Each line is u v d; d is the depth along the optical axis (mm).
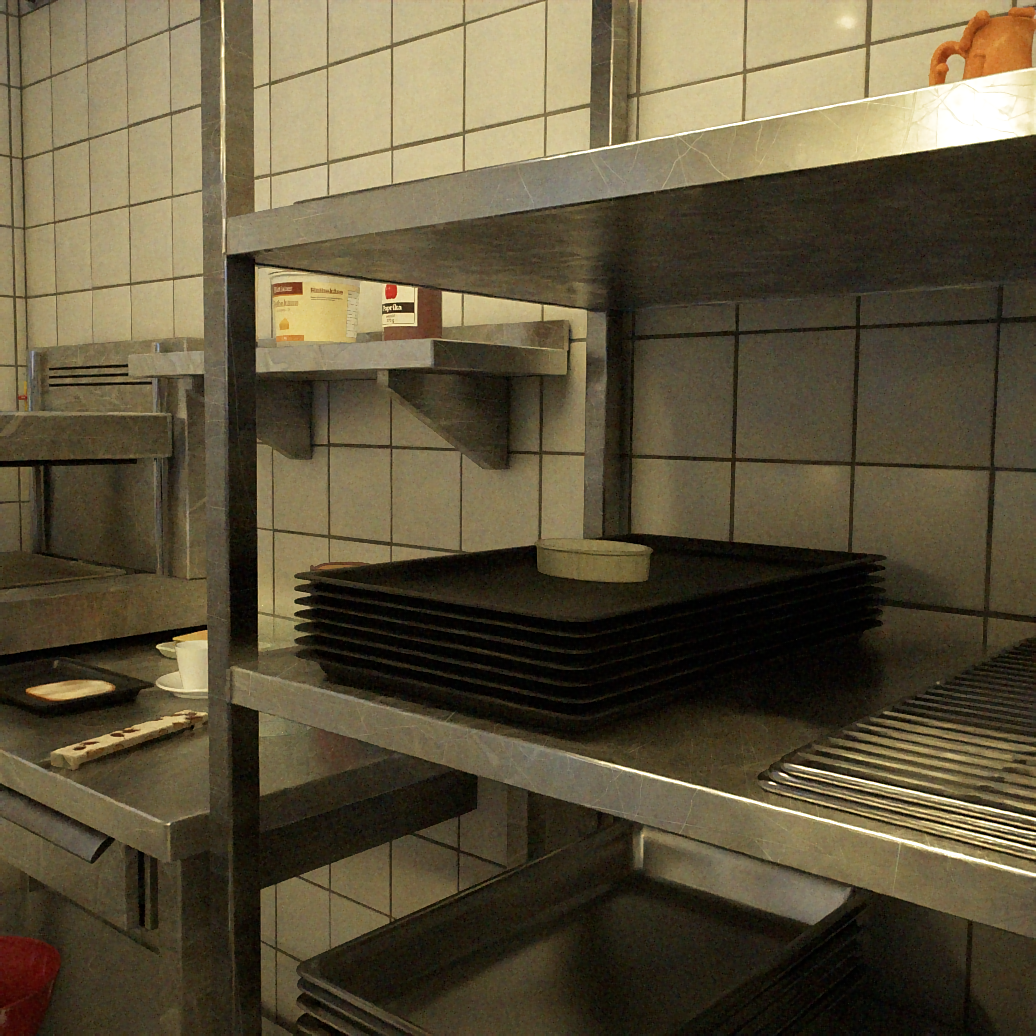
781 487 1318
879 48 1212
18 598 1720
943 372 1186
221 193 980
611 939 1205
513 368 1424
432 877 1747
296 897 1980
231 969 1039
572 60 1483
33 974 1943
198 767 1232
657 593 1006
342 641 954
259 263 1035
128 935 2373
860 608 1112
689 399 1393
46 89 2399
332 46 1792
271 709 977
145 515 2011
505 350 1411
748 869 1282
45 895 2488
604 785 741
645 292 1231
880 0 1209
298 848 1322
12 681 1608
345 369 1417
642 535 1353
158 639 1935
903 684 973
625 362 1454
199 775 1205
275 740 1339
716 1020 951
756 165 644
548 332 1513
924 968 1237
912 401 1210
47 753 1277
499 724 830
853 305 1248
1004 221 778
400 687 911
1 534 2503
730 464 1362
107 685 1539
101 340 2309
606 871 1342
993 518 1162
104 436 1799
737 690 944
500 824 1646
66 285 2391
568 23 1483
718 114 1344
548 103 1513
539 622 809
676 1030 911
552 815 1578
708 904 1295
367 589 908
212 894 1051
